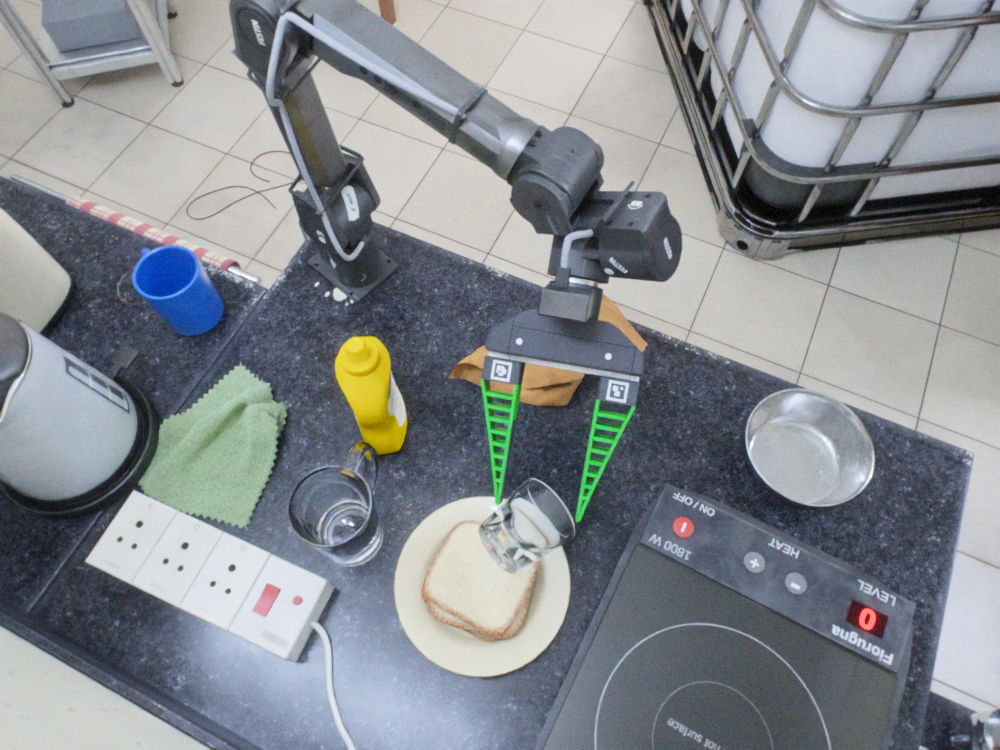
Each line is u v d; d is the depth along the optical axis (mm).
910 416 1815
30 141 2269
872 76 1517
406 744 726
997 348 1901
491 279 981
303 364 924
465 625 746
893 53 1441
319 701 744
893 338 1918
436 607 753
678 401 896
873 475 850
